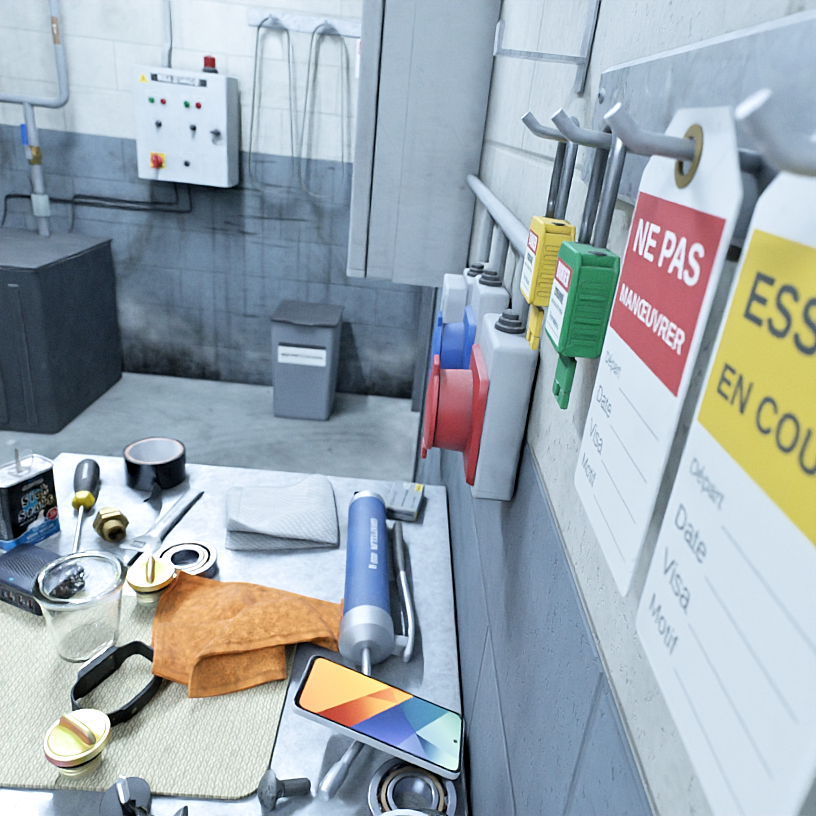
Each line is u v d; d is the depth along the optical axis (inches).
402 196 43.88
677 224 7.66
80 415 120.71
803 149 4.31
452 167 43.13
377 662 29.04
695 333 6.95
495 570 23.67
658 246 8.17
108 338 129.32
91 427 116.90
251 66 117.37
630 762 10.37
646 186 8.83
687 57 9.93
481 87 41.26
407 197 43.90
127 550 34.34
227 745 24.90
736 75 8.32
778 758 4.94
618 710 11.04
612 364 9.48
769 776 5.03
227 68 117.54
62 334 111.77
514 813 17.57
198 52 116.60
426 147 42.66
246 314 135.32
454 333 26.73
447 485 45.11
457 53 40.53
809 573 4.76
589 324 11.04
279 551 36.12
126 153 123.31
